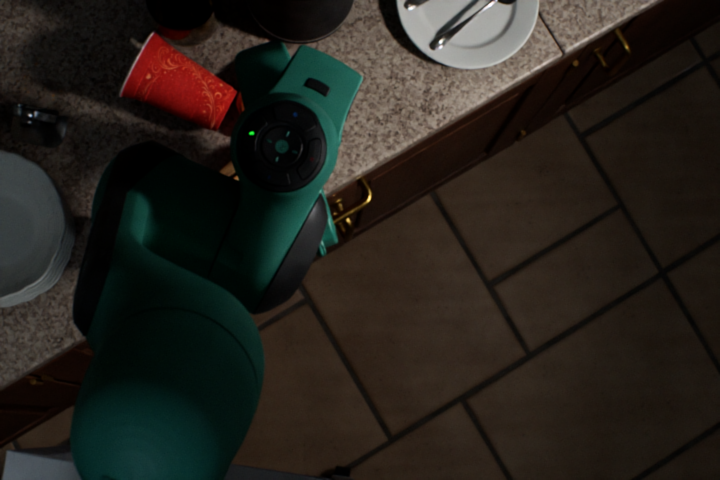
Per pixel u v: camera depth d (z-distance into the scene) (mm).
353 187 1715
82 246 1473
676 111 2449
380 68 1512
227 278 1092
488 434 2361
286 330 2370
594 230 2415
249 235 1075
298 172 1049
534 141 2431
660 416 2376
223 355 846
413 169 1901
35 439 2328
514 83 1519
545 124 2319
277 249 1084
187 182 1093
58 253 1372
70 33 1504
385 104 1507
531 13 1510
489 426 2362
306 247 1101
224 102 1449
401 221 2403
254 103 1073
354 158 1498
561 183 2423
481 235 2405
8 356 1455
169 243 1086
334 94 1196
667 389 2383
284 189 1050
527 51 1522
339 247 2392
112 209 1020
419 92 1510
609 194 2424
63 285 1467
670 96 2453
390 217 2403
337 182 1494
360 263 2390
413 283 2389
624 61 1717
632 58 2152
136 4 1511
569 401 2374
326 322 2375
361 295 2383
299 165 1052
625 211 2423
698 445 2372
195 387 805
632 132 2441
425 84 1512
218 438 805
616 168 2431
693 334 2398
